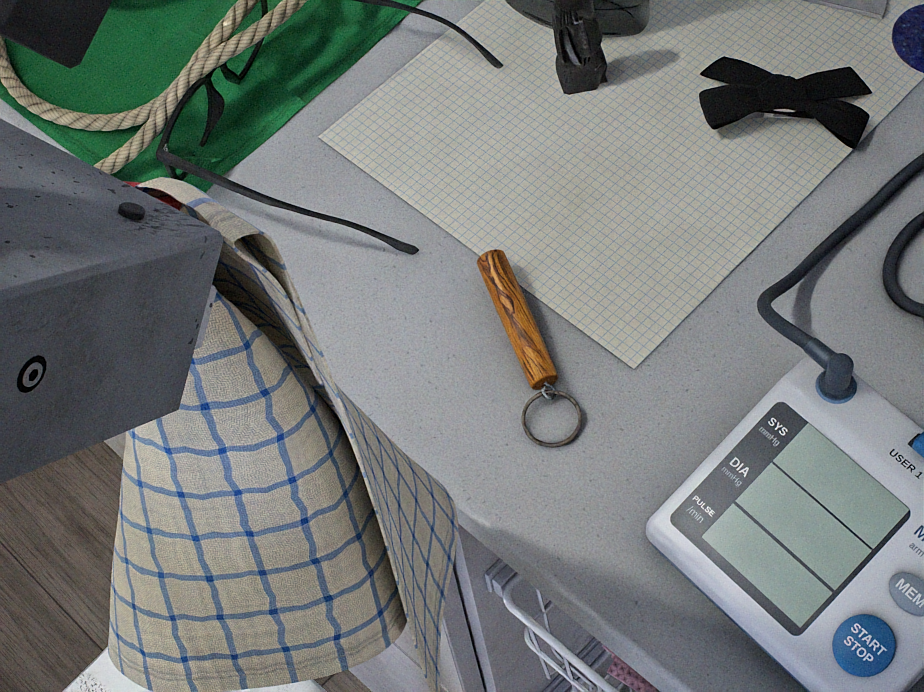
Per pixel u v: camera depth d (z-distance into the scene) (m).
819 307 0.782
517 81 0.879
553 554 0.722
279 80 0.894
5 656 1.671
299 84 0.891
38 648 1.673
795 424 0.686
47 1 0.244
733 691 0.678
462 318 0.797
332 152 0.863
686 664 0.687
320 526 0.498
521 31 0.900
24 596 1.709
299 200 0.847
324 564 0.507
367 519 0.519
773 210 0.816
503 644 1.107
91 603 1.698
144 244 0.322
